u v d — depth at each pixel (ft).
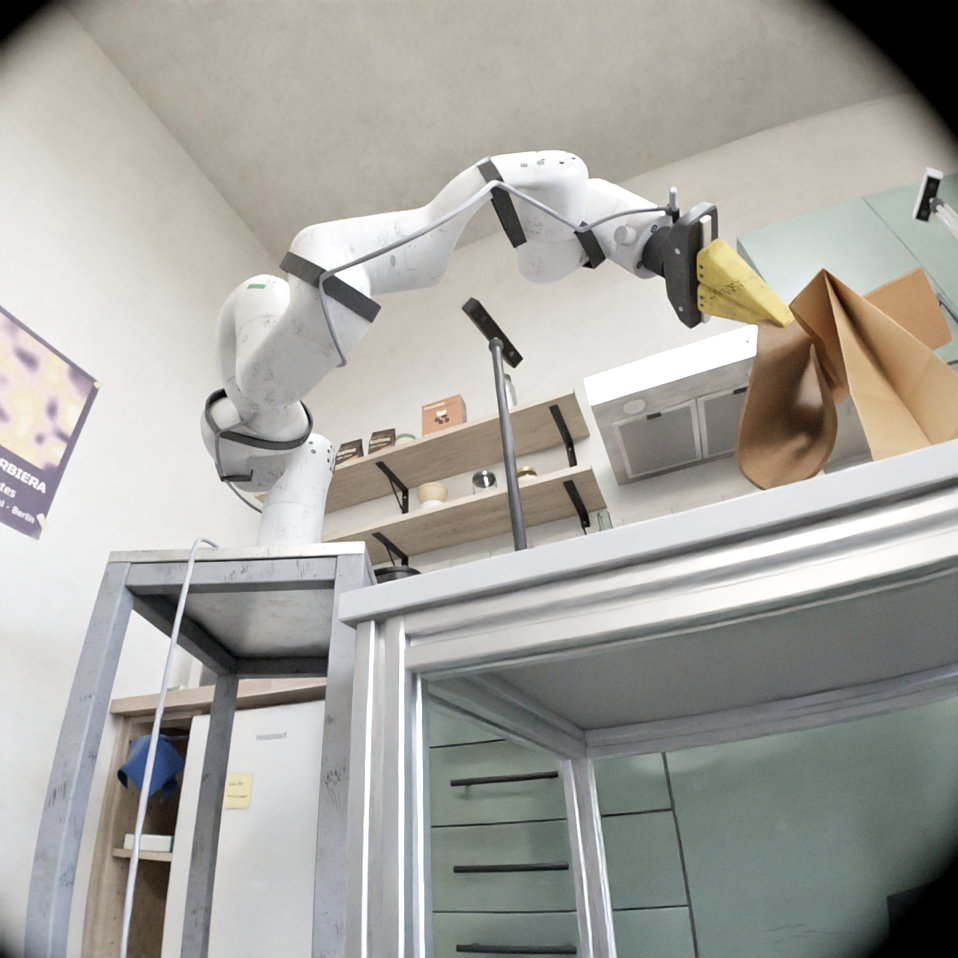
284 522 2.634
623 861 2.727
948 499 0.848
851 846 2.304
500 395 3.023
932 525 0.867
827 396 1.504
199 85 7.174
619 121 7.804
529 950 2.575
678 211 1.675
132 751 4.568
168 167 7.512
